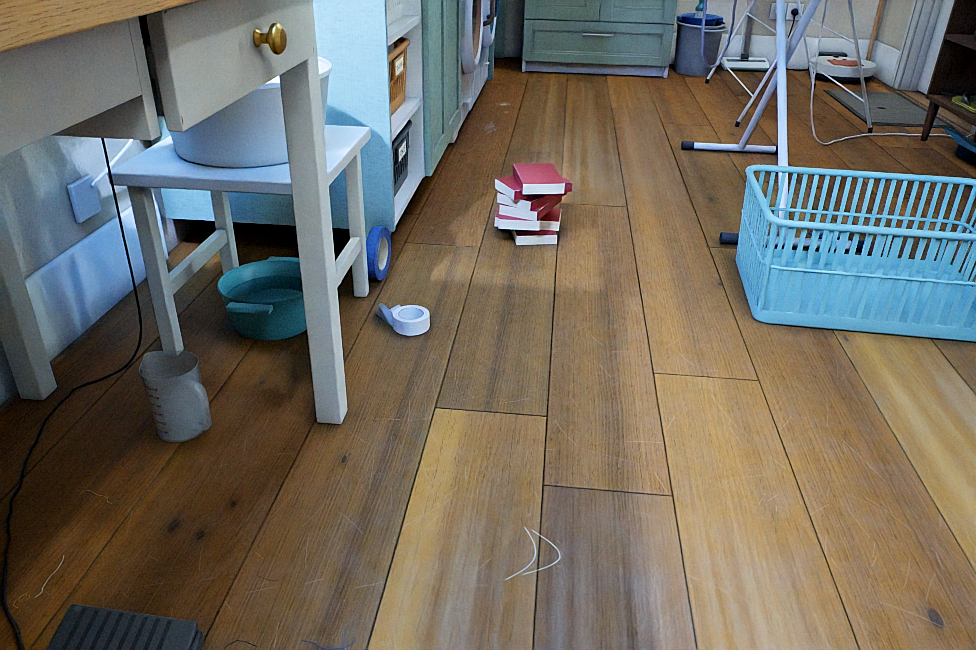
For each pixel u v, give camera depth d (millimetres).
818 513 1179
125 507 1160
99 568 1055
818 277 1630
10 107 503
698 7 4144
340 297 1780
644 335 1652
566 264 1966
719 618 1002
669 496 1206
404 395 1436
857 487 1234
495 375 1502
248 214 1890
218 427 1338
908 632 989
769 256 1628
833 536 1137
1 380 1382
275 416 1370
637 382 1490
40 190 1475
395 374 1498
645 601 1024
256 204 1875
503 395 1442
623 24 3957
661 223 2231
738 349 1609
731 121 3294
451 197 2388
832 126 3254
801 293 1656
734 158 2816
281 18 912
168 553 1081
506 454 1289
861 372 1539
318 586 1035
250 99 1294
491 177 2568
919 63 3850
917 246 2118
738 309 1767
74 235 1589
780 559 1095
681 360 1565
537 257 2001
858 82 4080
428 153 2203
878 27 4248
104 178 1680
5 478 1212
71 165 1564
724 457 1294
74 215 1585
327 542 1106
